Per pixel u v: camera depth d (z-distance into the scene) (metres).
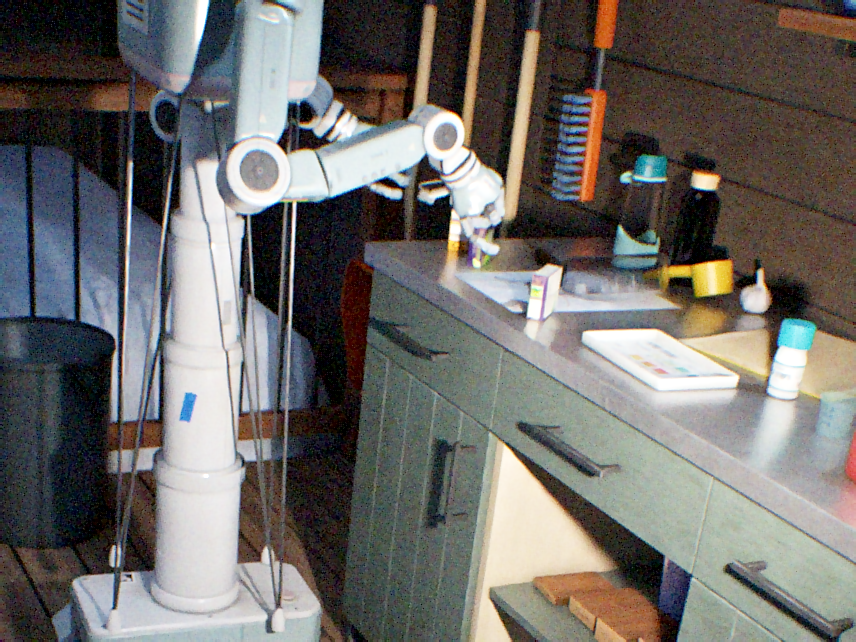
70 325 3.423
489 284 2.422
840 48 2.055
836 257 2.356
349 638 3.051
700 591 1.895
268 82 1.916
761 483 1.724
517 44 3.132
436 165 2.066
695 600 1.908
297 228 4.375
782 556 1.739
